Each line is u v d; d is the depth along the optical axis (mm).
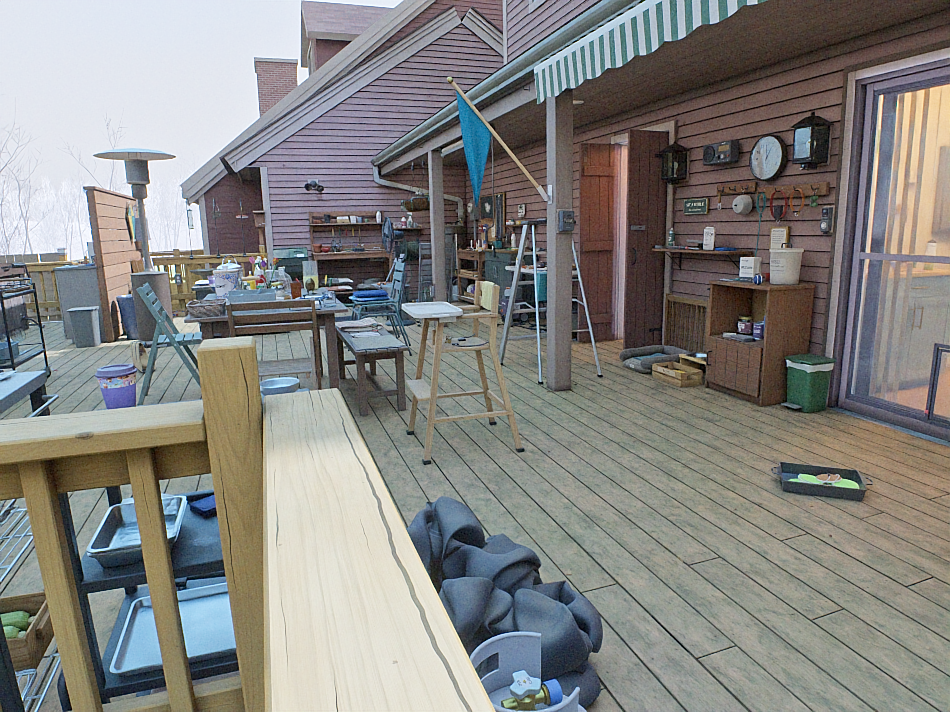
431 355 5807
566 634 1454
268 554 557
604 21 3170
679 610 1868
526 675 1028
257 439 1000
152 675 1185
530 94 4357
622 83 4624
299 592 496
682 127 5050
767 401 3950
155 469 1021
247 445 996
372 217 10101
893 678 1541
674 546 2251
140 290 4055
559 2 6185
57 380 5099
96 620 1858
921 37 3110
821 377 3748
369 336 4303
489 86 4748
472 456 3204
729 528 2372
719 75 4382
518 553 1725
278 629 449
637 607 1892
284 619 461
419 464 3112
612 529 2395
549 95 3702
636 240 5250
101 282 6766
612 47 2995
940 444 3180
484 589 1556
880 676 1548
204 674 1210
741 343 4051
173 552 1207
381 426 3728
